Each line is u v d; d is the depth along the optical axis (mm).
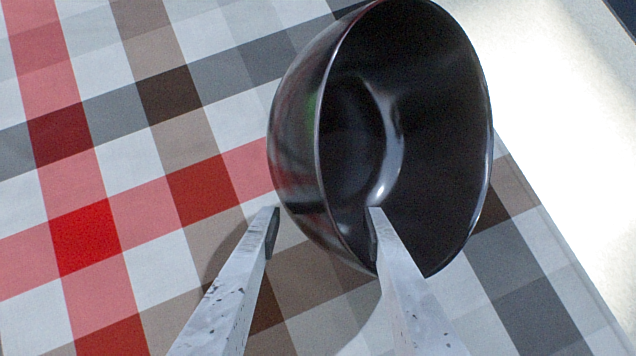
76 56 347
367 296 281
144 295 282
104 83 338
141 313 278
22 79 340
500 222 298
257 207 302
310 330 274
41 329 275
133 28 357
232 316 96
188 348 85
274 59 345
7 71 343
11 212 302
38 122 327
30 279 286
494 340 271
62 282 285
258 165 314
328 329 274
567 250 291
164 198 305
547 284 283
